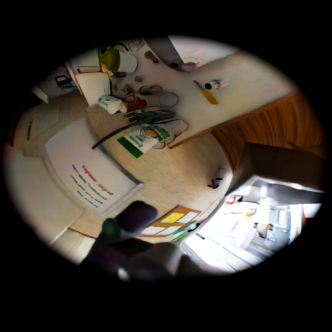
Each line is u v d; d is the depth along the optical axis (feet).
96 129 0.757
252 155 0.637
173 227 0.877
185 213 1.150
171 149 1.348
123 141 0.791
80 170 0.528
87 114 0.548
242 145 1.684
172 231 0.798
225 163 2.441
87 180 0.566
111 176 0.804
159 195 1.082
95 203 0.483
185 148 1.497
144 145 0.837
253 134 0.941
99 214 0.392
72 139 0.437
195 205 1.373
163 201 1.079
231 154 2.496
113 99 0.424
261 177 0.326
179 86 0.205
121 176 0.875
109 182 0.764
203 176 1.601
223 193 2.234
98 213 0.394
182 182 1.316
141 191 0.981
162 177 1.176
